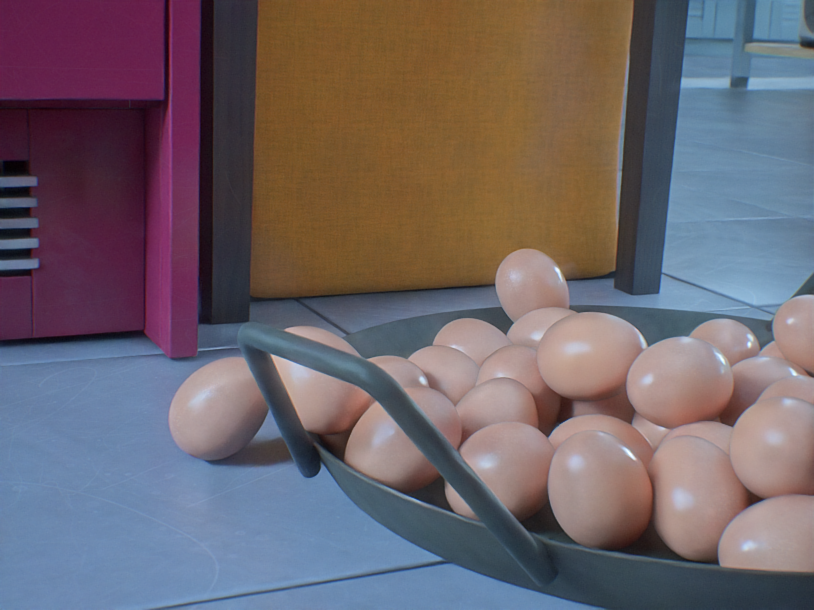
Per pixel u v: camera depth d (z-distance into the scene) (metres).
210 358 0.823
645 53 1.009
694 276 1.127
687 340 0.612
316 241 0.975
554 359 0.633
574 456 0.540
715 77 3.820
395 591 0.522
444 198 1.017
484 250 1.039
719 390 0.604
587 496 0.537
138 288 0.846
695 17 4.953
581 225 1.077
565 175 1.062
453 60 0.996
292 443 0.569
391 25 0.968
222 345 0.853
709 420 0.611
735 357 0.775
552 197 1.060
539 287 0.806
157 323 0.828
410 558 0.552
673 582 0.487
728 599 0.490
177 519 0.580
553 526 0.586
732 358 0.774
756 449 0.524
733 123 2.482
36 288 0.819
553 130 1.048
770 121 2.558
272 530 0.574
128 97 0.762
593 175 1.074
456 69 0.999
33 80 0.737
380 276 1.001
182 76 0.772
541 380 0.653
